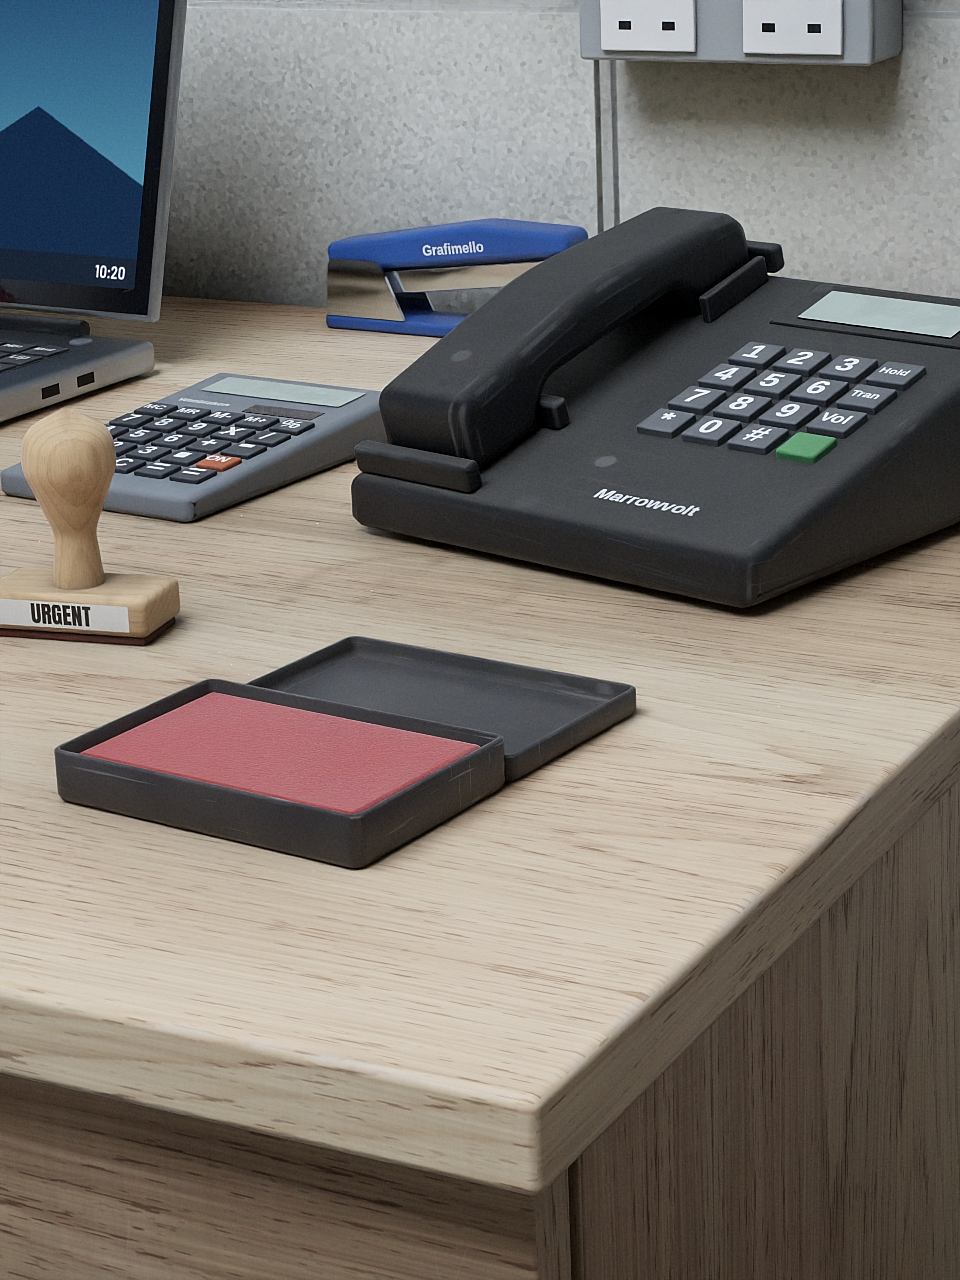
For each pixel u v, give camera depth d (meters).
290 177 1.491
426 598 0.992
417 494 1.045
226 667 0.929
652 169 1.390
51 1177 0.738
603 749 0.842
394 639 0.950
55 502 0.947
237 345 1.404
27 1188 0.744
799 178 1.355
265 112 1.486
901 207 1.335
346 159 1.471
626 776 0.820
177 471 1.121
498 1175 0.642
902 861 0.863
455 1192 0.675
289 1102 0.665
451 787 0.790
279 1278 0.710
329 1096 0.659
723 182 1.374
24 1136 0.739
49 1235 0.745
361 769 0.794
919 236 1.335
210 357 1.380
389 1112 0.652
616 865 0.758
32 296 1.375
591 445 1.045
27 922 0.737
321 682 0.901
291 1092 0.664
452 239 1.384
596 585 0.999
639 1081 0.680
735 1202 0.773
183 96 1.508
